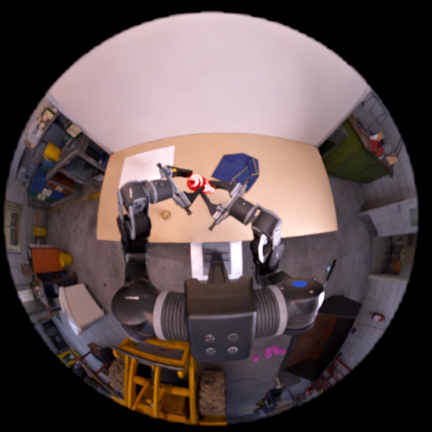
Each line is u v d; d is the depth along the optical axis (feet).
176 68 0.850
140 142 2.451
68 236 4.696
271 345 3.579
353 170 3.184
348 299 2.644
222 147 2.387
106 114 1.291
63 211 4.987
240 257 2.830
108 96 0.927
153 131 2.191
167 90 1.248
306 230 2.092
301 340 3.399
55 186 3.128
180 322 0.460
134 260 1.103
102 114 1.241
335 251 4.113
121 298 0.520
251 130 2.323
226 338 0.368
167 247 4.451
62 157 2.024
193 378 1.986
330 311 2.718
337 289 3.777
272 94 1.277
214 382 2.032
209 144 2.408
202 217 2.196
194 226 2.180
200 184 1.215
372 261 3.654
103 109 1.141
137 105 1.393
